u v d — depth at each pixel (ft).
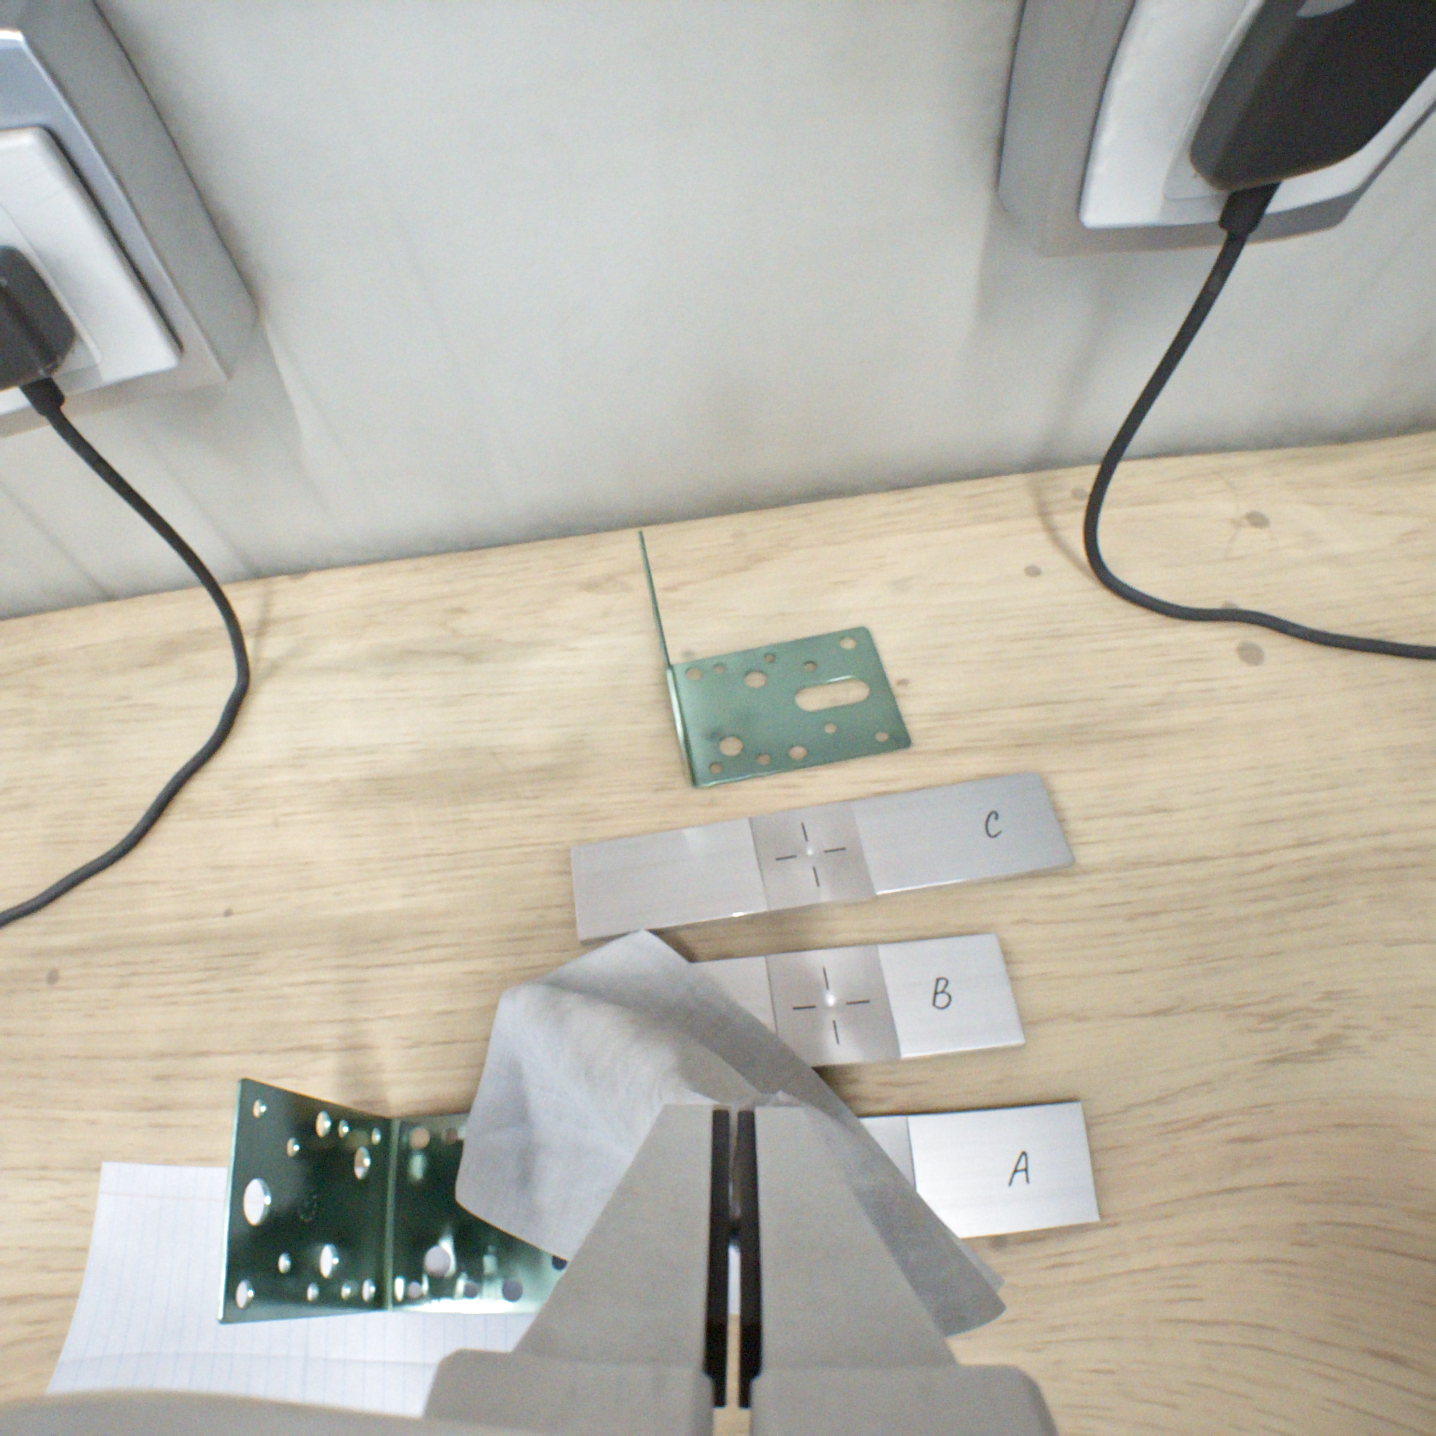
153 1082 1.057
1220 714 1.102
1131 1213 0.828
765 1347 0.226
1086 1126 0.883
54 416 0.922
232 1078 1.047
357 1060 1.038
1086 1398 0.755
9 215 0.774
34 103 0.726
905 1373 0.204
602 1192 0.895
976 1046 0.926
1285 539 1.228
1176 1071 0.893
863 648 1.227
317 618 1.428
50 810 1.304
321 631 1.412
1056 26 0.754
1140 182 0.799
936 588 1.274
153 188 0.846
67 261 0.822
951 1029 0.939
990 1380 0.199
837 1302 0.241
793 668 1.227
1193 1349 0.764
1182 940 0.965
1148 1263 0.801
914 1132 0.892
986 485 1.364
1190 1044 0.905
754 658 1.246
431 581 1.434
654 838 1.109
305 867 1.187
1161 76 0.720
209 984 1.117
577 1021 0.698
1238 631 1.161
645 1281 0.254
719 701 1.216
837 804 1.096
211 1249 0.939
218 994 1.108
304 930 1.138
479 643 1.350
